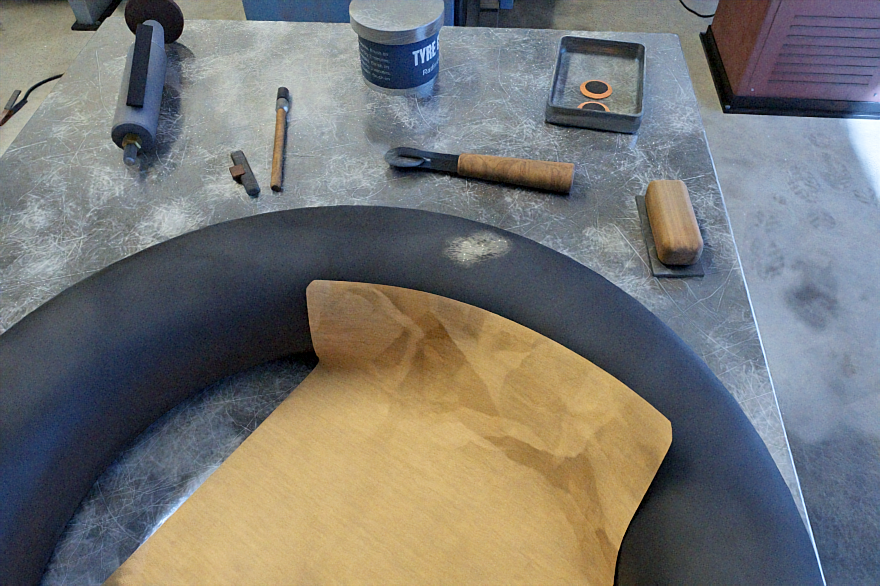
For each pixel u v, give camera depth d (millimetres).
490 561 392
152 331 400
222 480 425
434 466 430
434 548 397
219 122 661
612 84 689
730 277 528
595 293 405
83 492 396
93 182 608
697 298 515
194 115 669
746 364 477
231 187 601
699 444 341
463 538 401
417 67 665
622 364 372
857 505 1261
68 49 2297
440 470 428
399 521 408
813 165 1872
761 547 308
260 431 447
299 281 423
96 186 604
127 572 390
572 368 371
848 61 1883
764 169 1864
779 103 1999
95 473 399
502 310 403
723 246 549
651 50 733
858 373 1444
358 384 467
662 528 322
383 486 422
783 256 1659
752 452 341
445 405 441
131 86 615
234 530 405
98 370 384
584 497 373
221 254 427
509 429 416
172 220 575
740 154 1905
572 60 717
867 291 1586
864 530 1231
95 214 581
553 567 389
